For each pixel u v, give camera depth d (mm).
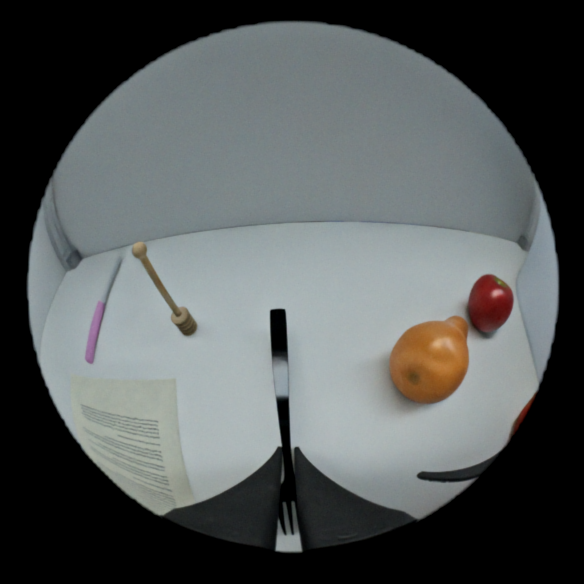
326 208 304
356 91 162
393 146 221
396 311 202
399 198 287
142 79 83
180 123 179
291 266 251
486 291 147
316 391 153
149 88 110
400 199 289
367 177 263
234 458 113
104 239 292
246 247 280
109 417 112
